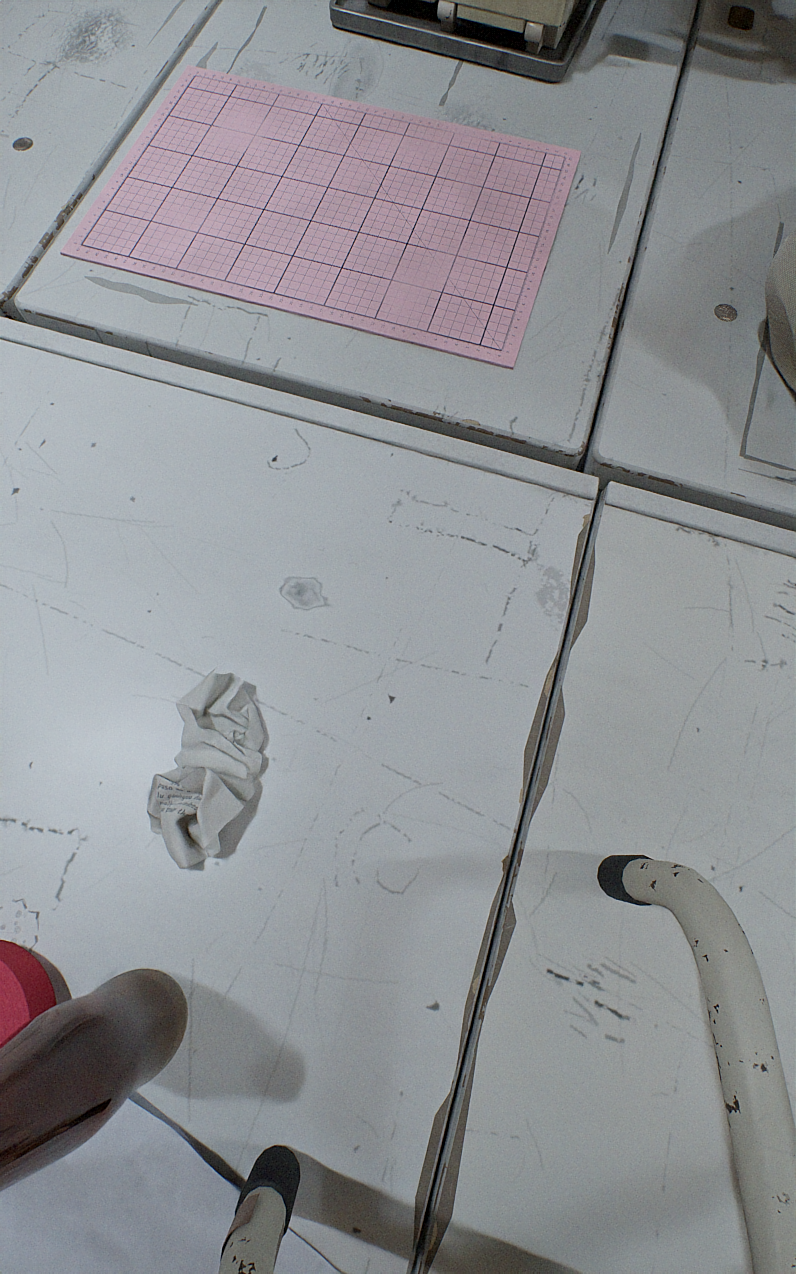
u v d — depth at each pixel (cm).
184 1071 36.5
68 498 49.6
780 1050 37.1
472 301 54.9
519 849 41.1
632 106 64.6
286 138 62.0
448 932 39.1
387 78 65.9
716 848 40.9
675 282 56.3
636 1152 35.3
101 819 41.3
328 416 51.7
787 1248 22.3
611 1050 37.0
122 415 52.3
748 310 55.2
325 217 58.3
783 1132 23.6
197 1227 32.9
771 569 47.9
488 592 47.0
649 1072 36.6
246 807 41.6
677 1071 36.7
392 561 47.9
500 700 44.2
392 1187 34.7
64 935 38.9
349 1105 36.0
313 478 50.3
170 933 39.0
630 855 37.1
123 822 41.3
